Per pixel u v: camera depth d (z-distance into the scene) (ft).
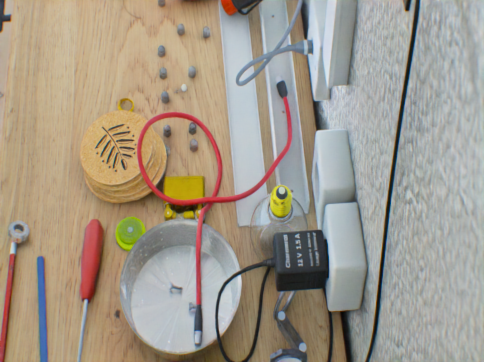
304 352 3.418
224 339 3.571
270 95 4.110
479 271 1.941
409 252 2.564
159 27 4.419
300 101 4.191
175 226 3.690
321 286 3.306
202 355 3.535
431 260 2.330
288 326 3.505
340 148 3.436
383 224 2.899
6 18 4.757
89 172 3.866
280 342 3.567
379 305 2.992
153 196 3.913
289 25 3.996
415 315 2.523
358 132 3.264
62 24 4.423
